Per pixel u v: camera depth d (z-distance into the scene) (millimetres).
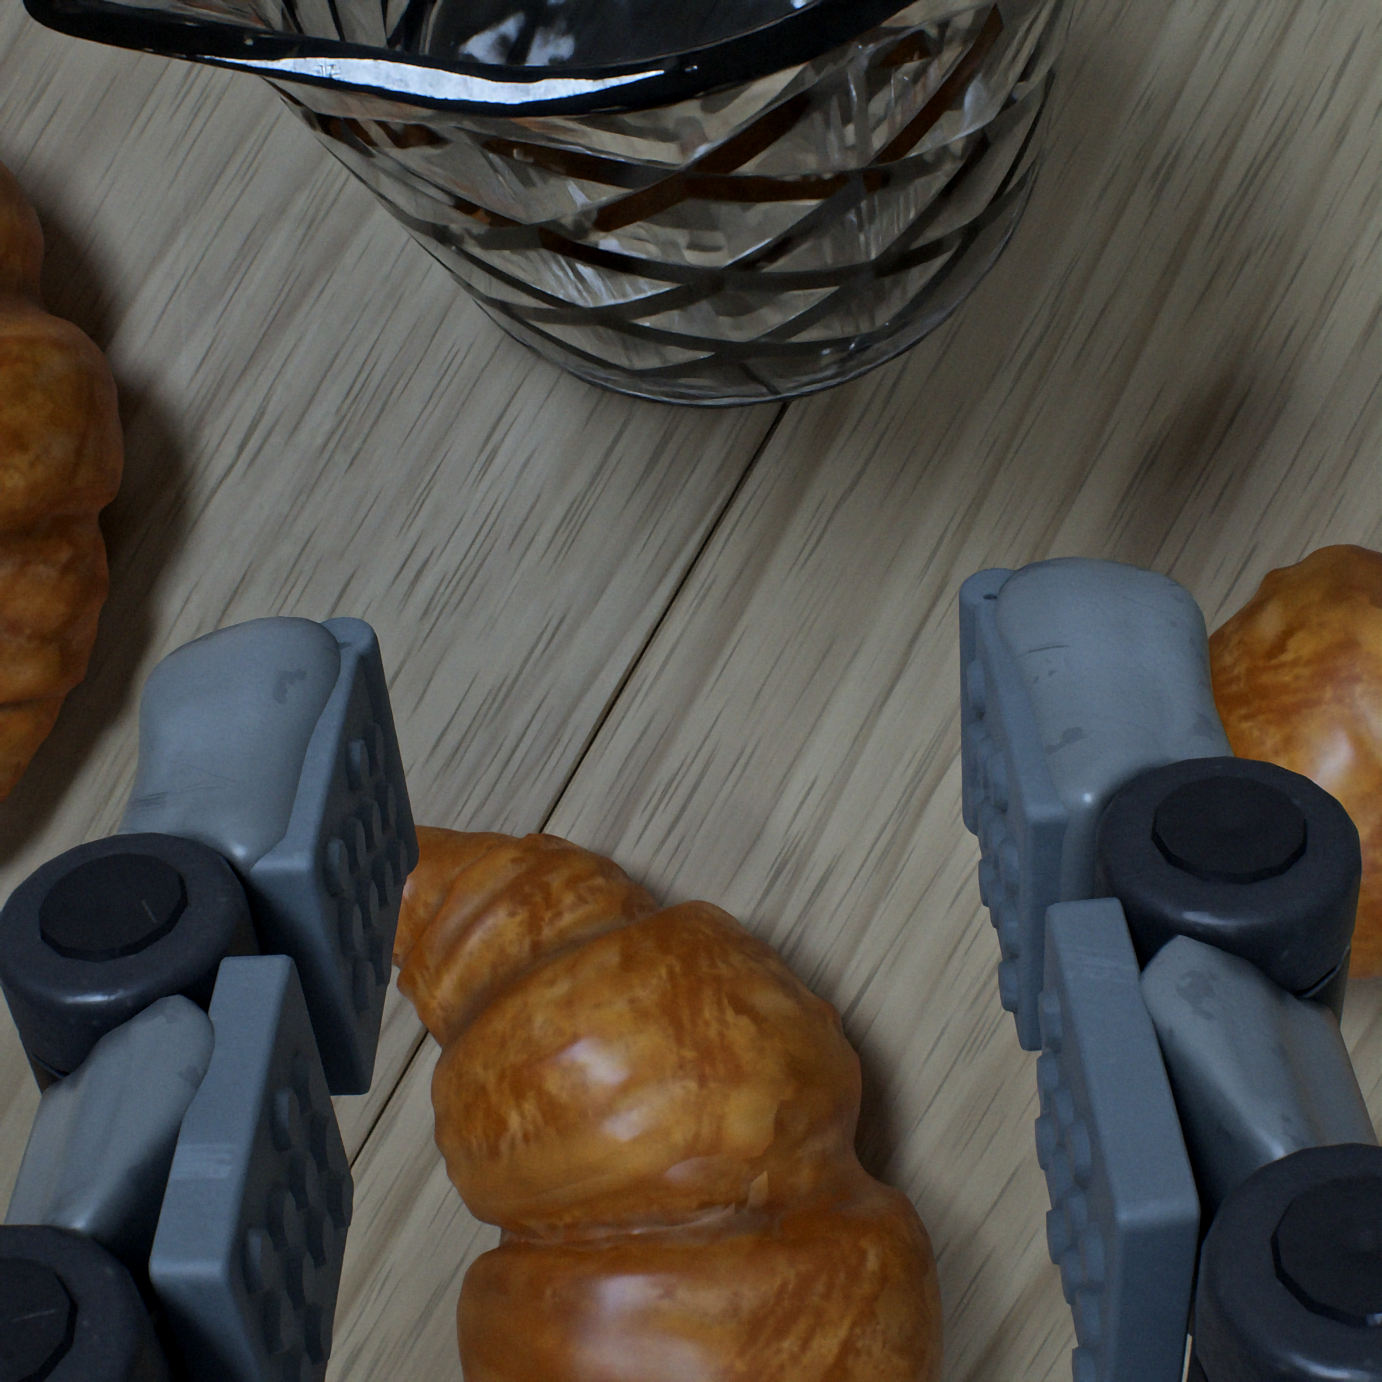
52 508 298
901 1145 313
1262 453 313
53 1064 107
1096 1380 99
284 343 327
